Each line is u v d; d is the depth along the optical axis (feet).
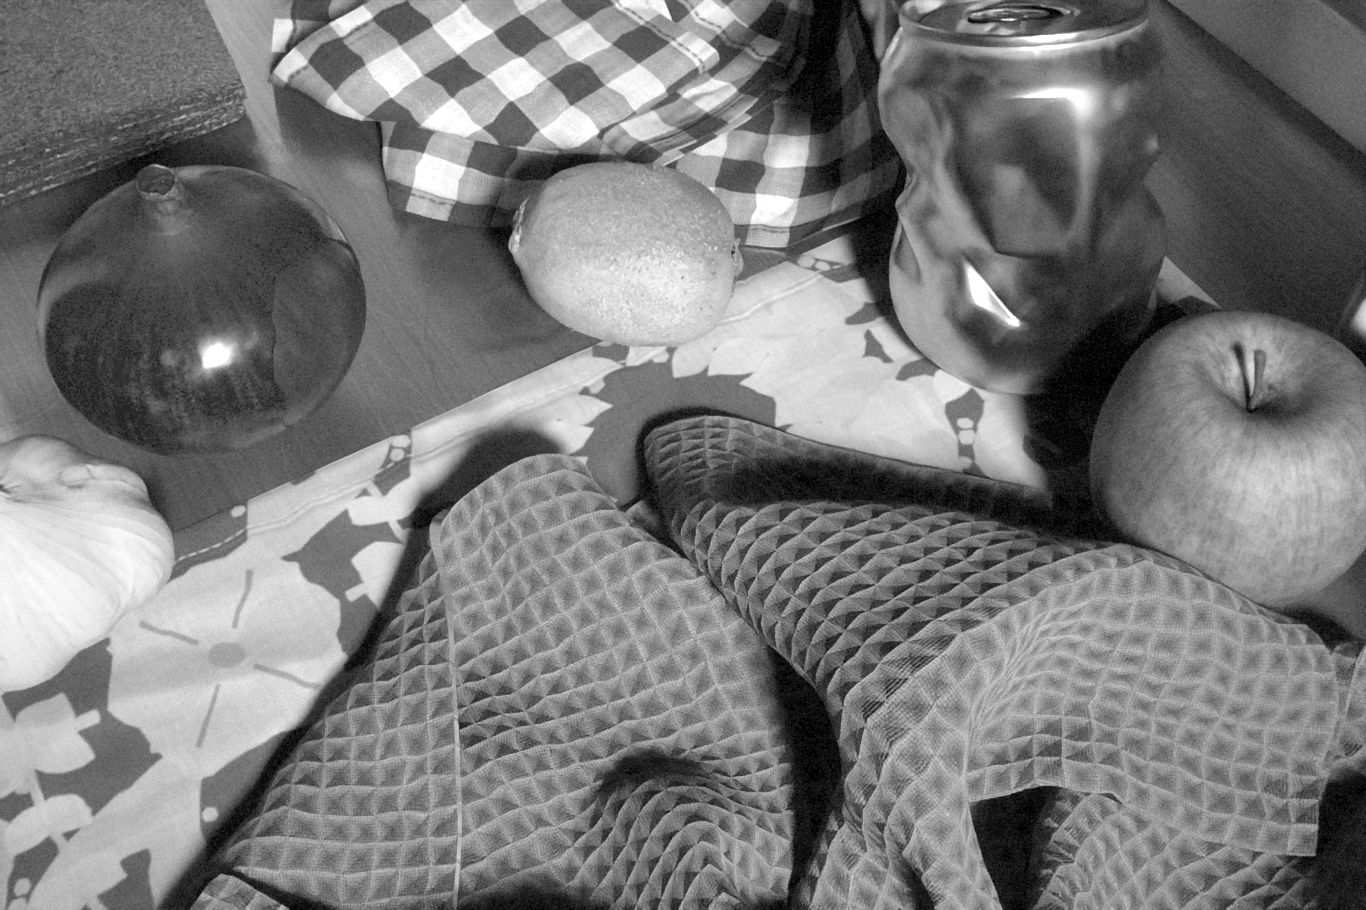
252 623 1.418
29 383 1.583
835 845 1.215
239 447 1.428
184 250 1.378
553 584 1.373
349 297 1.443
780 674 1.334
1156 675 1.249
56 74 1.743
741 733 1.328
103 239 1.399
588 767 1.319
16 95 1.724
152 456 1.528
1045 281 1.395
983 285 1.427
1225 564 1.287
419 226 1.684
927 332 1.486
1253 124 1.728
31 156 1.701
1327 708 1.257
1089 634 1.237
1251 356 1.319
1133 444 1.308
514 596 1.392
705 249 1.490
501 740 1.315
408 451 1.518
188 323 1.366
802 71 1.771
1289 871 1.245
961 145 1.323
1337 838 1.243
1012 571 1.195
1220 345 1.316
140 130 1.731
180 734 1.359
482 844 1.272
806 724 1.332
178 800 1.326
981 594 1.175
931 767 1.116
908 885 1.189
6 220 1.709
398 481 1.499
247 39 1.860
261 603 1.429
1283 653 1.253
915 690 1.131
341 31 1.721
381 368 1.579
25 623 1.298
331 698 1.374
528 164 1.721
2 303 1.643
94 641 1.355
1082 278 1.391
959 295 1.432
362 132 1.767
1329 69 1.669
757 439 1.482
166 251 1.377
